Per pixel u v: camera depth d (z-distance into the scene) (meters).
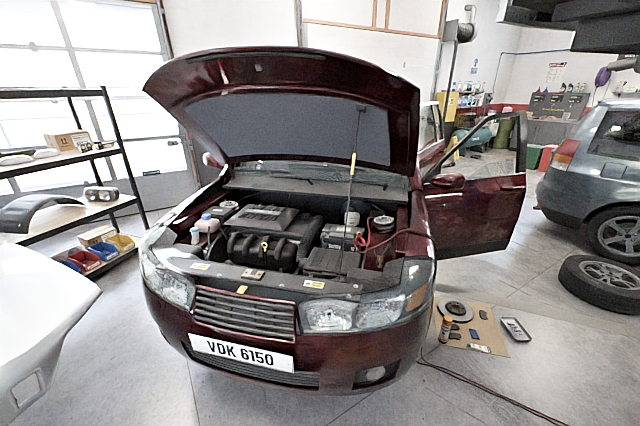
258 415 1.671
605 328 2.252
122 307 2.497
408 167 1.800
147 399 1.759
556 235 3.659
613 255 3.073
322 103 1.322
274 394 1.784
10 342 1.068
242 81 1.298
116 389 1.819
